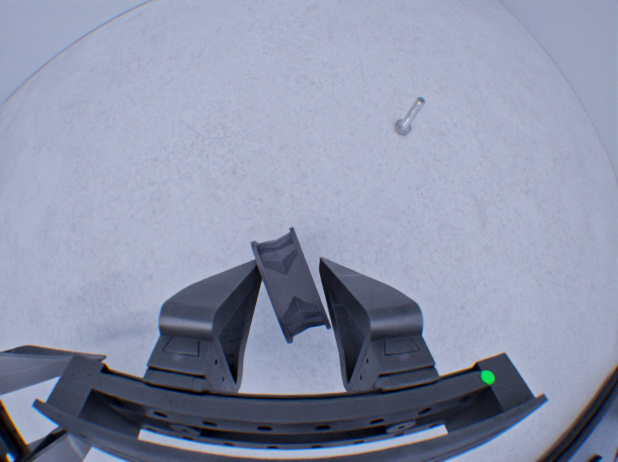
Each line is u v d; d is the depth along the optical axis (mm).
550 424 153
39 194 174
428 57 240
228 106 206
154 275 171
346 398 55
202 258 177
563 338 178
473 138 217
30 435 100
